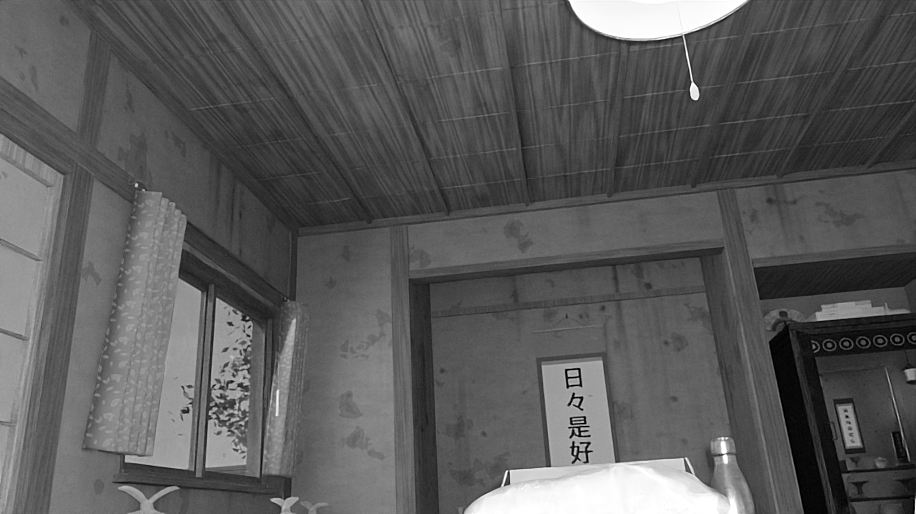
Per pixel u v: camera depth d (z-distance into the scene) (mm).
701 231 3846
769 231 3793
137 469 2512
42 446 1978
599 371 4283
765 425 3464
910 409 3900
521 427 4274
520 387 4354
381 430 3733
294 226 4091
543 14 2533
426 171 3597
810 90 3096
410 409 3736
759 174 3847
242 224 3463
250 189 3573
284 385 3545
